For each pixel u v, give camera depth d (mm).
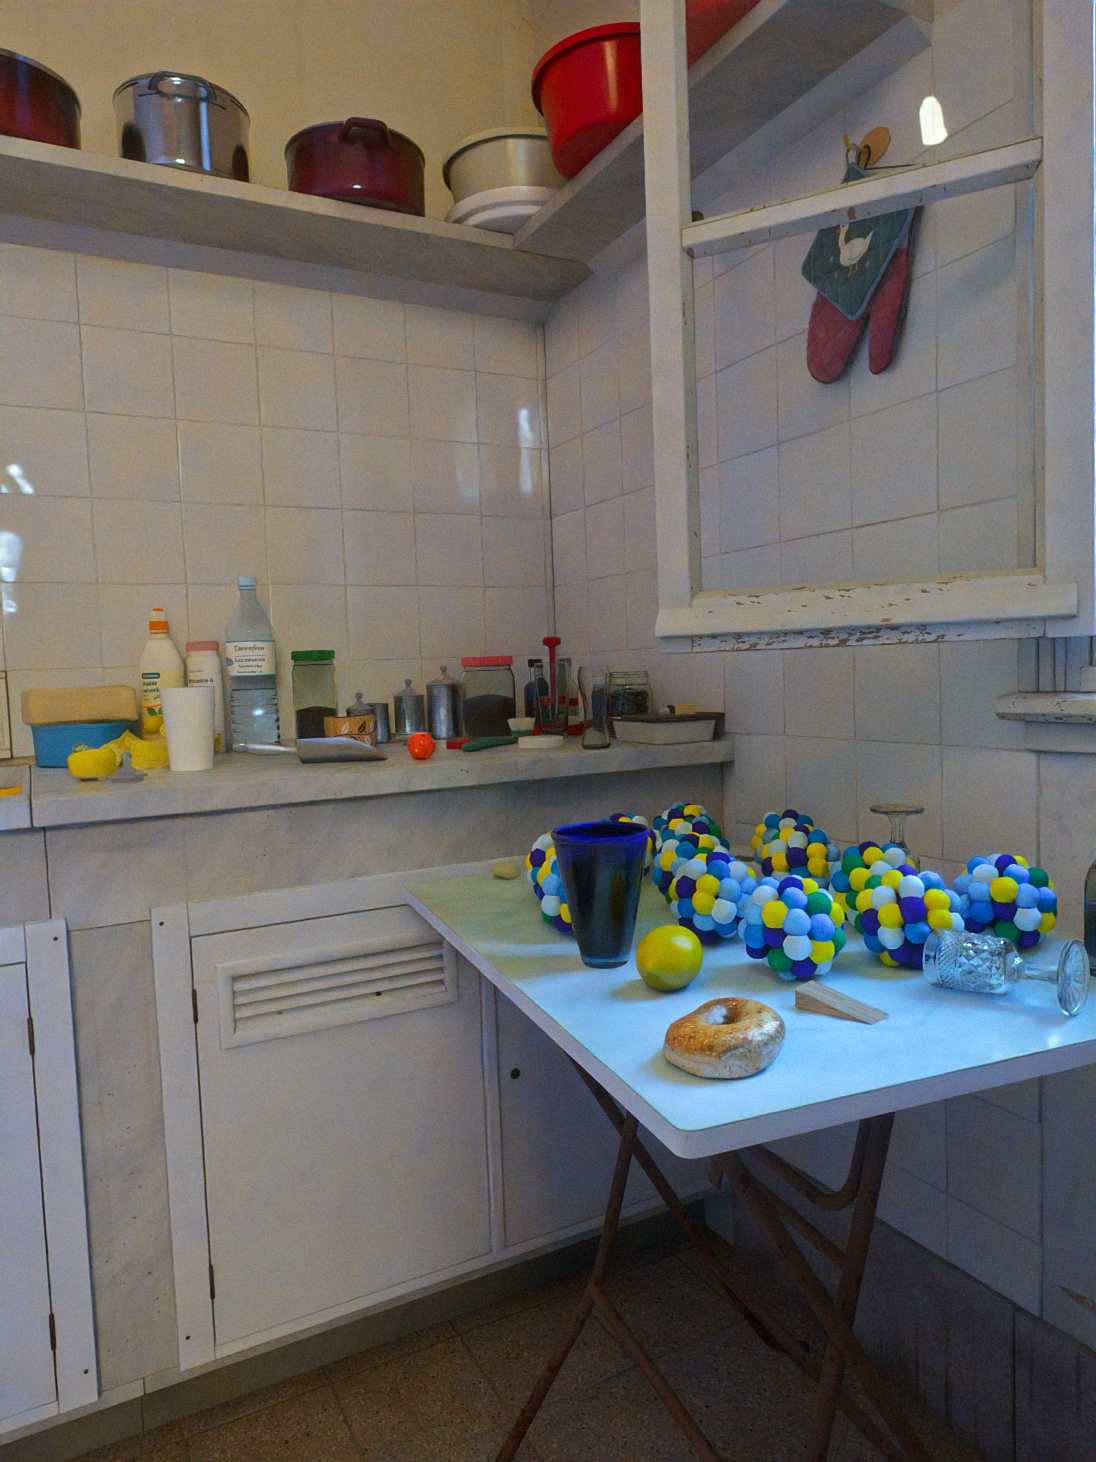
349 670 1993
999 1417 1263
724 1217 1793
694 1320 1579
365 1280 1418
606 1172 1607
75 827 1236
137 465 1792
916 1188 1375
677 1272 1706
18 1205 1203
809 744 1509
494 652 2143
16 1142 1199
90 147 1742
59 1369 1232
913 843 1342
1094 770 1113
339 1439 1360
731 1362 1481
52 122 1498
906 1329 1395
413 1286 1454
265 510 1902
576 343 2051
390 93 1994
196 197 1609
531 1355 1512
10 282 1686
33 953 1200
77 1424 1345
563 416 2118
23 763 1712
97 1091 1262
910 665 1327
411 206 1743
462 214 1806
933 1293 1348
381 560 2015
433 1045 1454
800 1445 1319
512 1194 1526
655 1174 1373
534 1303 1637
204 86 1555
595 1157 1596
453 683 1985
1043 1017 798
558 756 1512
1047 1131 1195
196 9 1816
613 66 1465
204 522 1850
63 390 1731
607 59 1464
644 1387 1436
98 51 1742
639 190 1641
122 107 1582
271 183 1891
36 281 1705
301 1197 1369
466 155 1800
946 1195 1330
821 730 1484
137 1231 1292
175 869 1294
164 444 1812
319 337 1938
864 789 1415
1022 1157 1220
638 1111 684
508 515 2146
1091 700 1052
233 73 1850
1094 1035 757
